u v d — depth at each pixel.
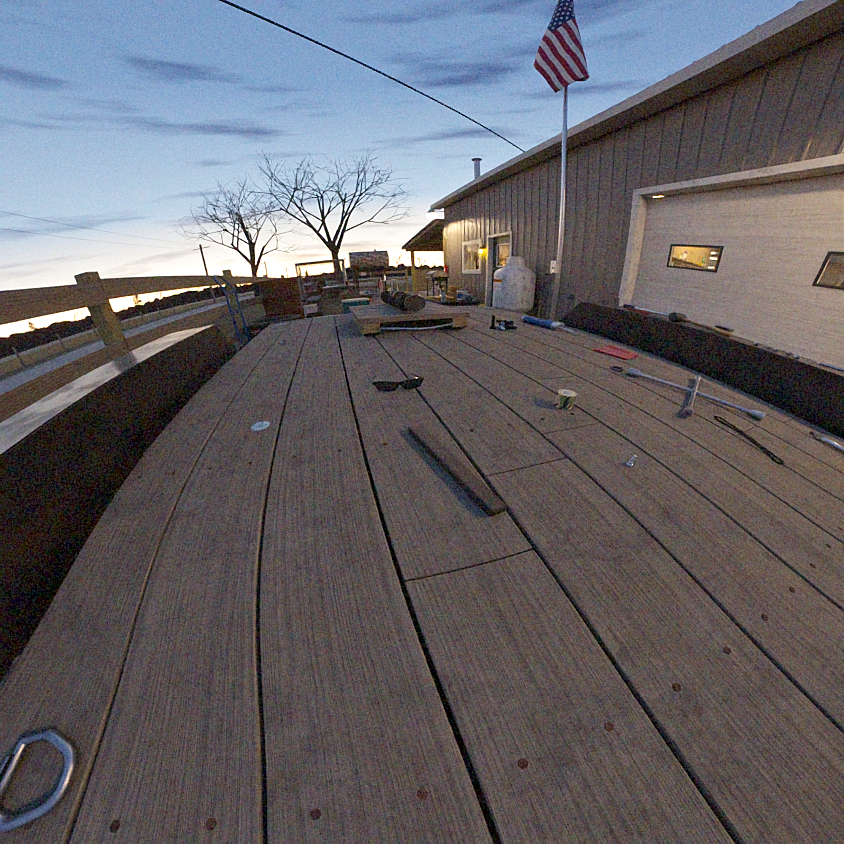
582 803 0.080
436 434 0.627
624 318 1.360
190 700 0.158
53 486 0.336
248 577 0.319
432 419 0.685
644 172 1.852
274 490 0.480
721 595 0.226
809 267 1.111
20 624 0.184
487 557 0.349
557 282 3.297
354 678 0.204
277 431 0.666
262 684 0.189
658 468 0.475
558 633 0.237
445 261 7.987
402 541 0.382
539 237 4.031
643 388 0.821
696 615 0.214
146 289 1.265
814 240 0.994
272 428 0.674
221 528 0.396
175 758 0.105
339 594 0.304
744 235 1.449
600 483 0.458
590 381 0.874
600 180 2.397
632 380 0.883
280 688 0.187
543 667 0.203
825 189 0.769
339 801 0.093
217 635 0.236
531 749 0.126
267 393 0.873
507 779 0.105
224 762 0.110
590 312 1.591
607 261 3.035
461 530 0.395
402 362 1.073
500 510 0.410
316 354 1.241
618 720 0.135
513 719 0.155
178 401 0.875
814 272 1.094
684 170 1.495
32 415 0.384
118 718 0.124
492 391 0.816
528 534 0.379
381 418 0.698
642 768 0.093
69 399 0.447
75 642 0.183
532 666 0.206
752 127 0.843
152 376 0.733
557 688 0.178
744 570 0.246
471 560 0.347
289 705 0.171
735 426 0.584
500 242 5.268
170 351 0.847
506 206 4.393
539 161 3.023
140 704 0.142
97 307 0.929
